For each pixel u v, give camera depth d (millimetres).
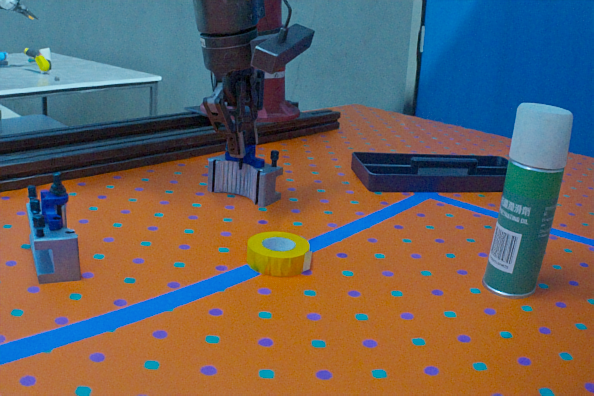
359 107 1556
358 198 801
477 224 712
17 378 335
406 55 2001
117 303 466
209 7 655
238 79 715
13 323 403
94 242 586
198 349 410
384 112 1506
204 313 467
